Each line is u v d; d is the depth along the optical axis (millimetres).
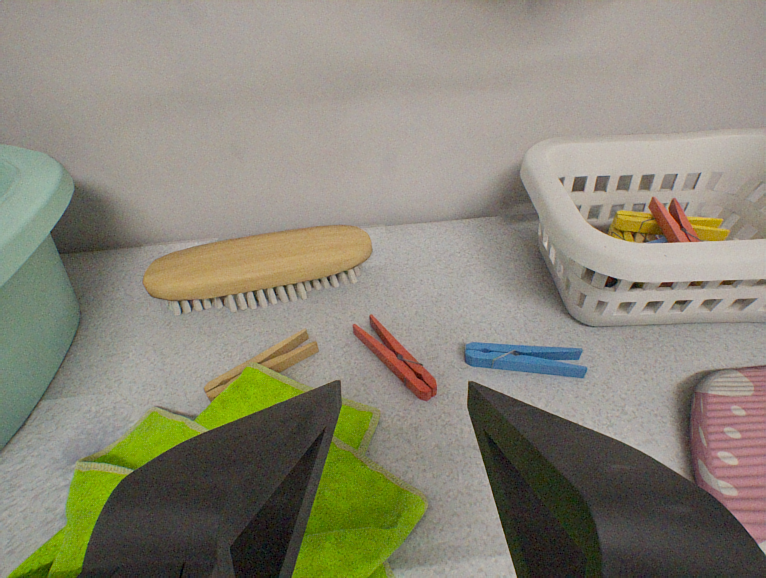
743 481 212
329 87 326
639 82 345
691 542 62
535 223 396
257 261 308
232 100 325
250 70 312
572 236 243
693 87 353
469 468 231
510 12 302
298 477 111
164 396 272
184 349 300
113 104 319
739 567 61
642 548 62
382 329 294
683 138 326
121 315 327
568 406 256
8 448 252
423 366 281
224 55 304
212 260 309
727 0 318
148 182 363
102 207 374
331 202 392
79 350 303
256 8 287
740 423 231
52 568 190
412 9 296
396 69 322
